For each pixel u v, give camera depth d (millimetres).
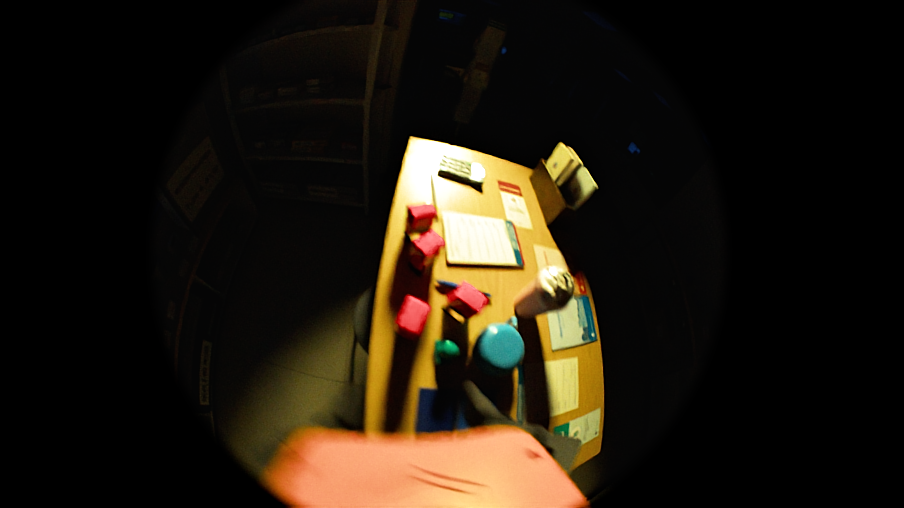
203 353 499
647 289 1532
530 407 354
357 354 962
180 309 387
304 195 1223
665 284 1437
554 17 1900
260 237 1104
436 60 2418
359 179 1231
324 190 1188
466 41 4624
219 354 650
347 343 976
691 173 2344
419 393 327
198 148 422
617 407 1029
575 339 465
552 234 650
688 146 2190
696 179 913
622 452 744
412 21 615
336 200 1266
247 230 1019
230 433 407
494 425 82
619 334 1432
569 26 1966
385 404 309
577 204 585
